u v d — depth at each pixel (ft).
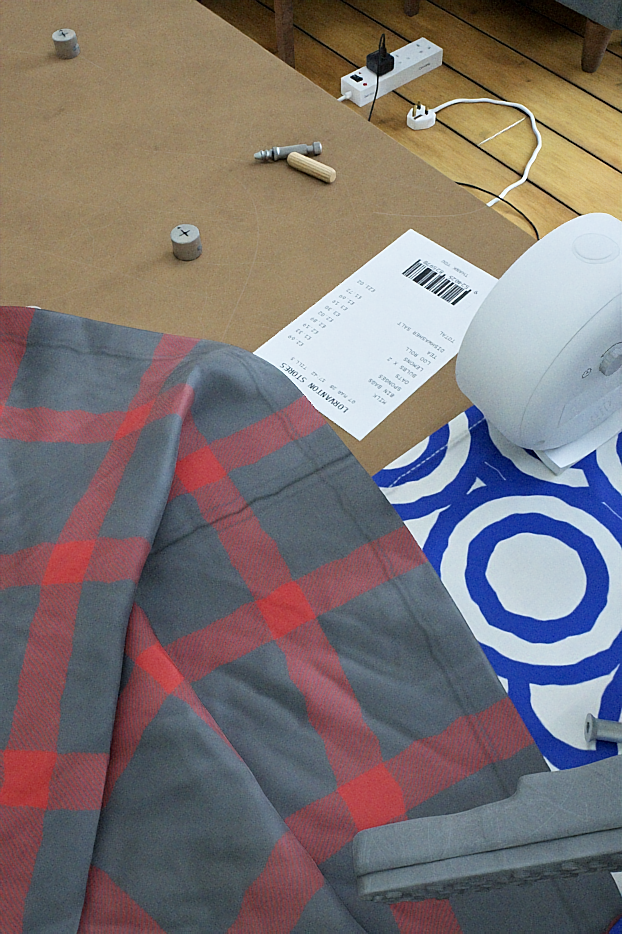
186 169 1.610
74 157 1.643
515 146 5.459
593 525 1.156
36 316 1.345
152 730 0.968
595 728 0.976
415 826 0.508
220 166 1.611
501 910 0.898
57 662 1.007
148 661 1.004
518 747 0.992
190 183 1.587
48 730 0.980
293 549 1.144
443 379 1.308
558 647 1.063
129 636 1.027
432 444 1.239
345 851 0.936
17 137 1.684
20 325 1.342
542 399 1.032
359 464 1.222
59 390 1.315
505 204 5.158
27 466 1.239
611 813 0.444
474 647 1.062
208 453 1.240
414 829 0.507
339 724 1.013
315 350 1.347
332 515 1.171
